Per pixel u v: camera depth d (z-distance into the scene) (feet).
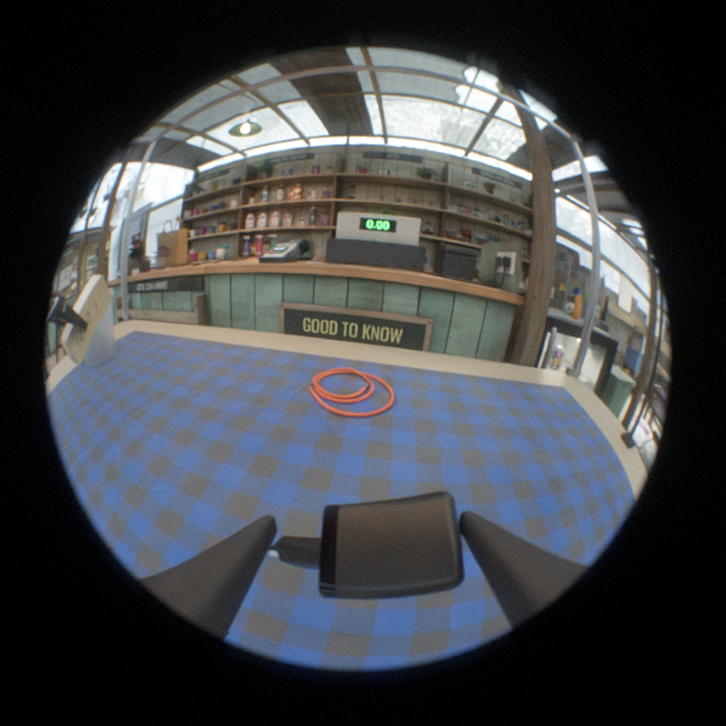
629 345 7.566
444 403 1.510
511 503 0.780
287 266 2.674
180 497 0.674
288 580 0.498
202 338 2.184
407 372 1.881
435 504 0.268
